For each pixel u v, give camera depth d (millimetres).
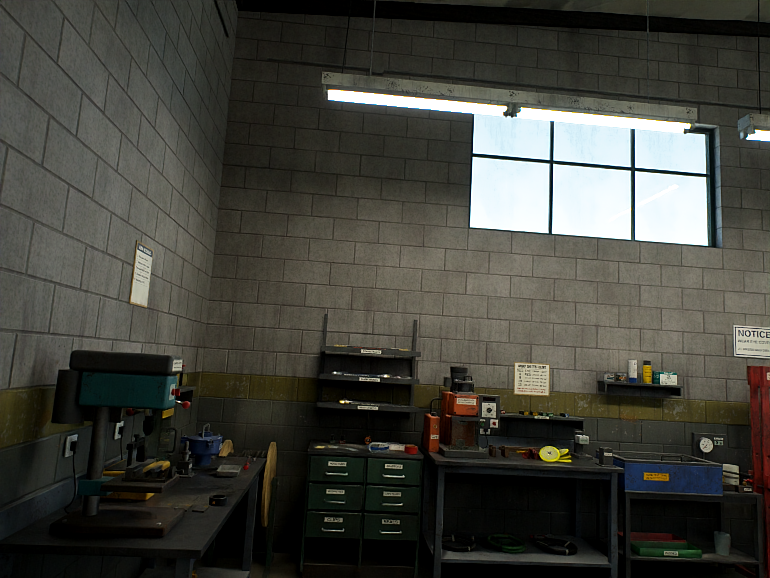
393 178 4744
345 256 4616
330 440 4259
